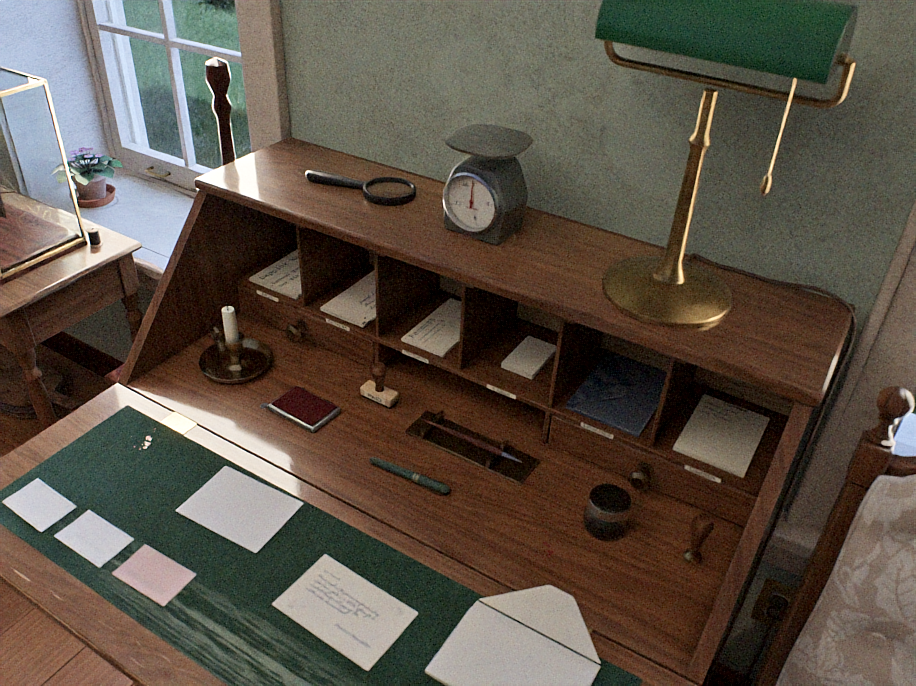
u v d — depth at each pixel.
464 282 1.080
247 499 1.088
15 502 1.066
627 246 1.149
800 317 1.013
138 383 1.281
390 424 1.225
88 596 0.953
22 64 1.961
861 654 0.974
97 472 1.119
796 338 0.973
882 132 0.950
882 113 0.940
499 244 1.136
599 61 1.097
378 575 0.995
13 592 1.830
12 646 1.716
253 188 1.259
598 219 1.221
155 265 1.855
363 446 1.183
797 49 0.768
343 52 1.321
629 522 1.081
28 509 1.058
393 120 1.336
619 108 1.115
